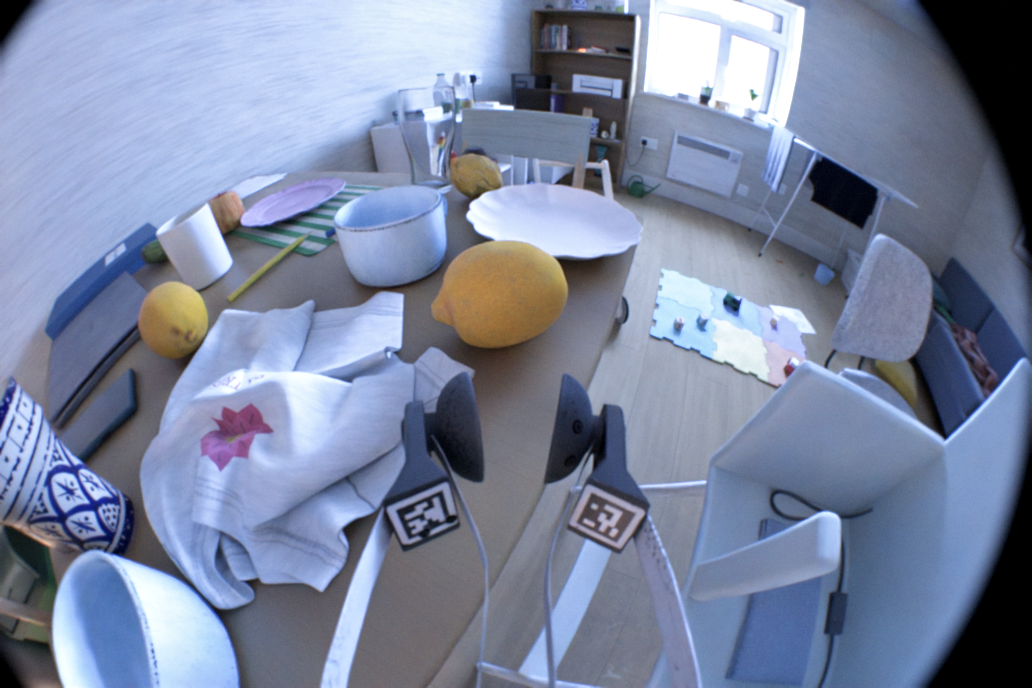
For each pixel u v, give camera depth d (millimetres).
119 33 211
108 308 301
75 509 83
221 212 416
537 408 201
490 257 193
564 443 93
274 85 704
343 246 268
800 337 1205
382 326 254
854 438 189
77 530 81
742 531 273
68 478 85
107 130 342
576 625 436
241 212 451
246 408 161
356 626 56
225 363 235
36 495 56
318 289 304
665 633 51
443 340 246
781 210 1840
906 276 353
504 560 142
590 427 101
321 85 845
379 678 98
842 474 218
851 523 221
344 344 237
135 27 238
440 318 217
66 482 82
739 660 163
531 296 191
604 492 78
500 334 200
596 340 239
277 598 121
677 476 845
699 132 1883
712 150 1862
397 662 105
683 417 984
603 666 514
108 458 165
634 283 1511
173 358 226
